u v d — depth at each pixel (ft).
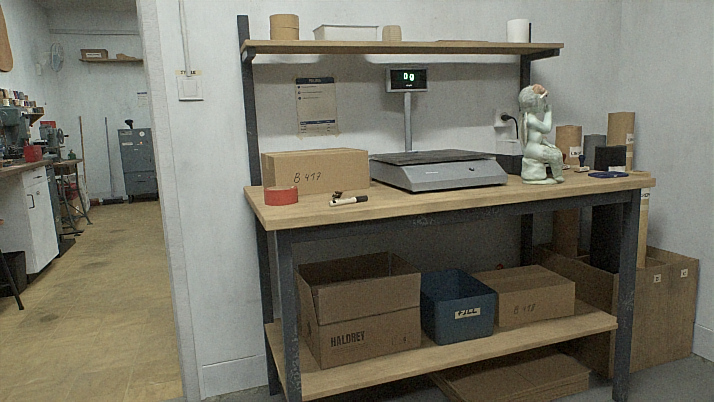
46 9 21.280
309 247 6.579
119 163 23.220
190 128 5.835
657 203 7.401
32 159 11.887
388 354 5.326
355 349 5.157
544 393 6.046
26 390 6.825
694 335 6.989
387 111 6.639
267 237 6.363
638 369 6.677
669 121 7.081
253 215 6.256
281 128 6.197
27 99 17.024
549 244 7.825
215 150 5.971
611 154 6.263
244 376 6.524
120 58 21.971
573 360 6.537
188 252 6.059
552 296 6.009
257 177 6.053
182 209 5.953
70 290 10.917
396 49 5.903
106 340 8.305
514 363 6.522
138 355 7.720
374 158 5.797
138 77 22.902
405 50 6.032
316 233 4.309
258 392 6.528
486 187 5.234
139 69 22.862
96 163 22.894
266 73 6.027
